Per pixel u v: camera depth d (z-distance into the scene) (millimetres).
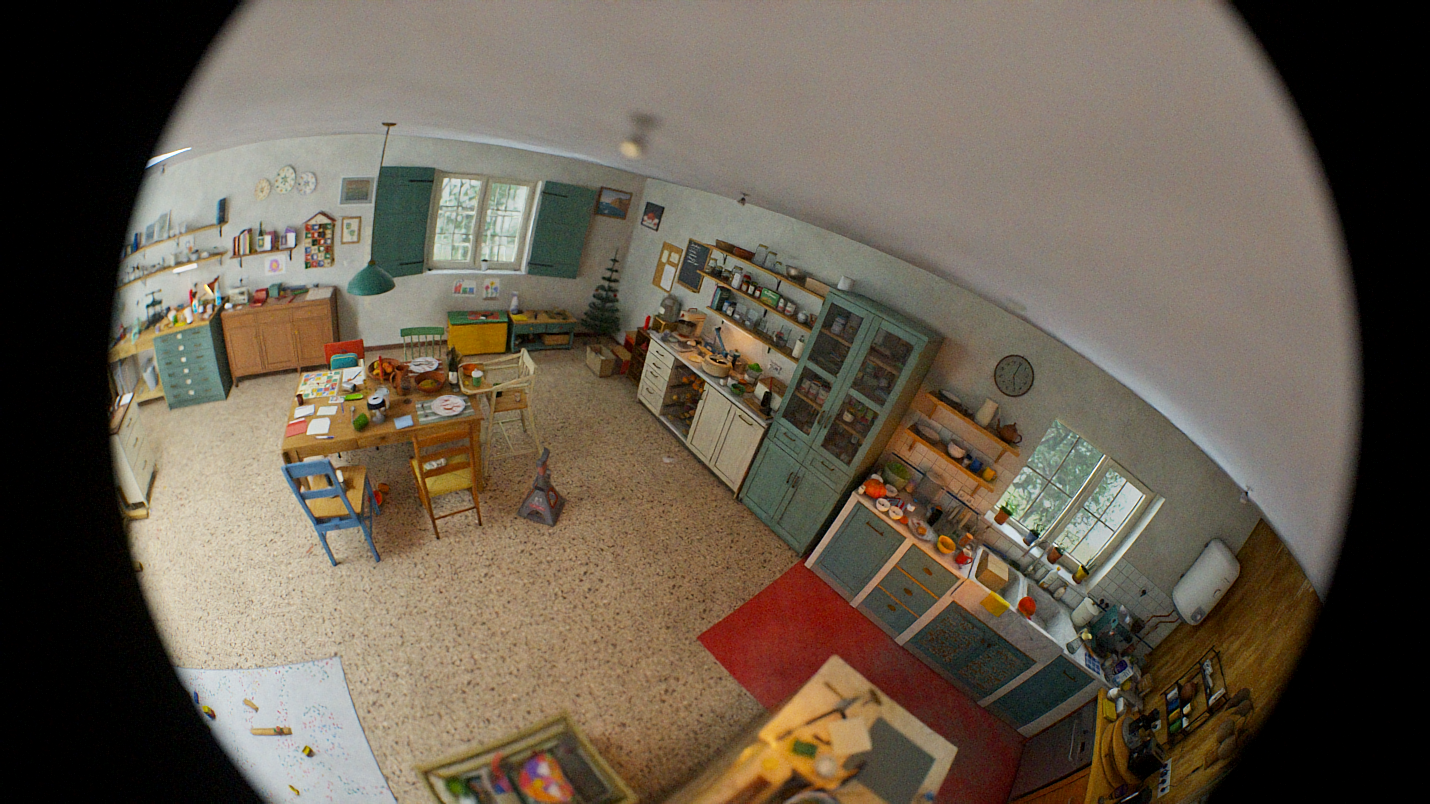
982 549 2368
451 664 1330
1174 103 52
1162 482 1479
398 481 2143
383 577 1505
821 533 3112
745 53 254
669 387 3967
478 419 2144
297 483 1244
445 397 2131
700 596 2434
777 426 3057
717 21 203
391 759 654
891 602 2473
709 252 4107
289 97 253
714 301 3864
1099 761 682
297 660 681
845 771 925
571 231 4301
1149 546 1509
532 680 1491
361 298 2844
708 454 3616
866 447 2553
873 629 2533
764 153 721
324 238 2157
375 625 1231
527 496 2633
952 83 178
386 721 820
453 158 2900
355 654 1005
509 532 2292
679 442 4005
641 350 4570
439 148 2719
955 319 2537
